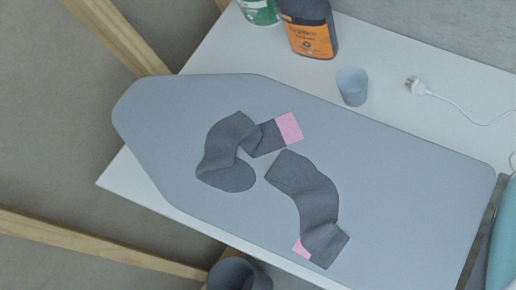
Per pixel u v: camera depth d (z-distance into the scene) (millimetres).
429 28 834
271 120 686
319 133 679
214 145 670
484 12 740
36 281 882
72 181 860
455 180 648
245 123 672
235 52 871
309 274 709
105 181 774
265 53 870
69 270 948
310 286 1591
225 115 693
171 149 672
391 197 639
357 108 822
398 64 857
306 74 851
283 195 642
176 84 715
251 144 660
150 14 873
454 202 635
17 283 844
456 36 822
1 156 717
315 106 697
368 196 640
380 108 821
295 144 673
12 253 807
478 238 631
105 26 712
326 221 619
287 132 678
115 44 771
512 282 501
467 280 609
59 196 847
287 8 741
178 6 932
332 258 597
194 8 977
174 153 670
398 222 625
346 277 597
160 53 935
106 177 776
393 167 657
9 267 814
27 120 732
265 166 660
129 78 886
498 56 823
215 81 716
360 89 837
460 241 614
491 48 811
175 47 969
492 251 595
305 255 607
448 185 645
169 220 1207
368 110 820
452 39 834
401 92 834
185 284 1440
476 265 615
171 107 699
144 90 711
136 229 1094
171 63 976
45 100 746
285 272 1611
